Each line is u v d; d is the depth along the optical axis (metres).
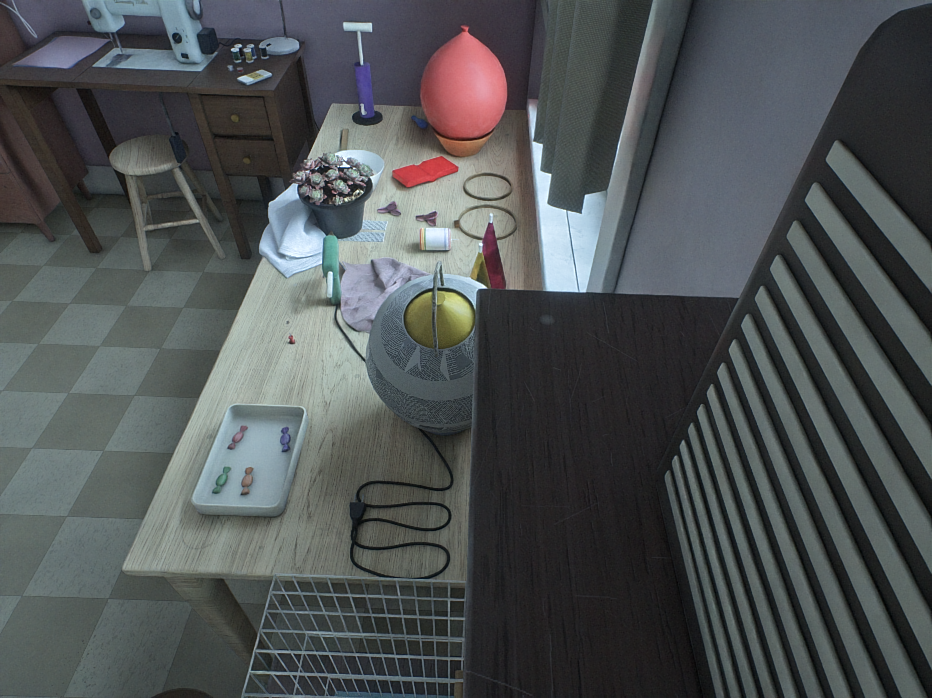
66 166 2.678
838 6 0.333
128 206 2.850
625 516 0.187
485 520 0.185
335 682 0.757
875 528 0.086
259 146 2.200
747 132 0.437
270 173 2.281
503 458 0.201
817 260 0.102
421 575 0.866
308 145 2.610
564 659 0.157
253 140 2.185
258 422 1.049
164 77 2.071
